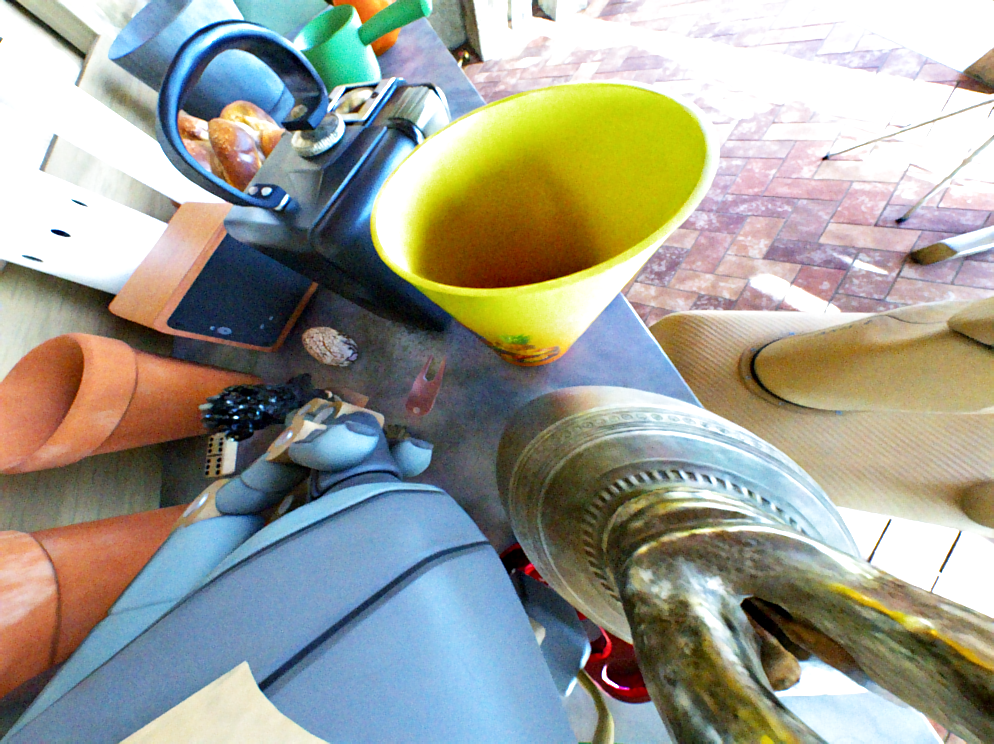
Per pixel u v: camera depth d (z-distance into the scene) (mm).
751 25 1186
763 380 219
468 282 114
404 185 64
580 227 87
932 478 186
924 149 871
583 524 53
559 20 1561
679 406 72
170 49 285
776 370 205
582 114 57
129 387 136
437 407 176
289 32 430
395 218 65
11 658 81
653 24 1352
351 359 200
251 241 101
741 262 935
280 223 88
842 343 163
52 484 184
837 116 977
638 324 154
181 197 214
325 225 83
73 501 188
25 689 72
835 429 208
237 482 51
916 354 138
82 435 125
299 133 92
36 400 158
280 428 210
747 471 51
